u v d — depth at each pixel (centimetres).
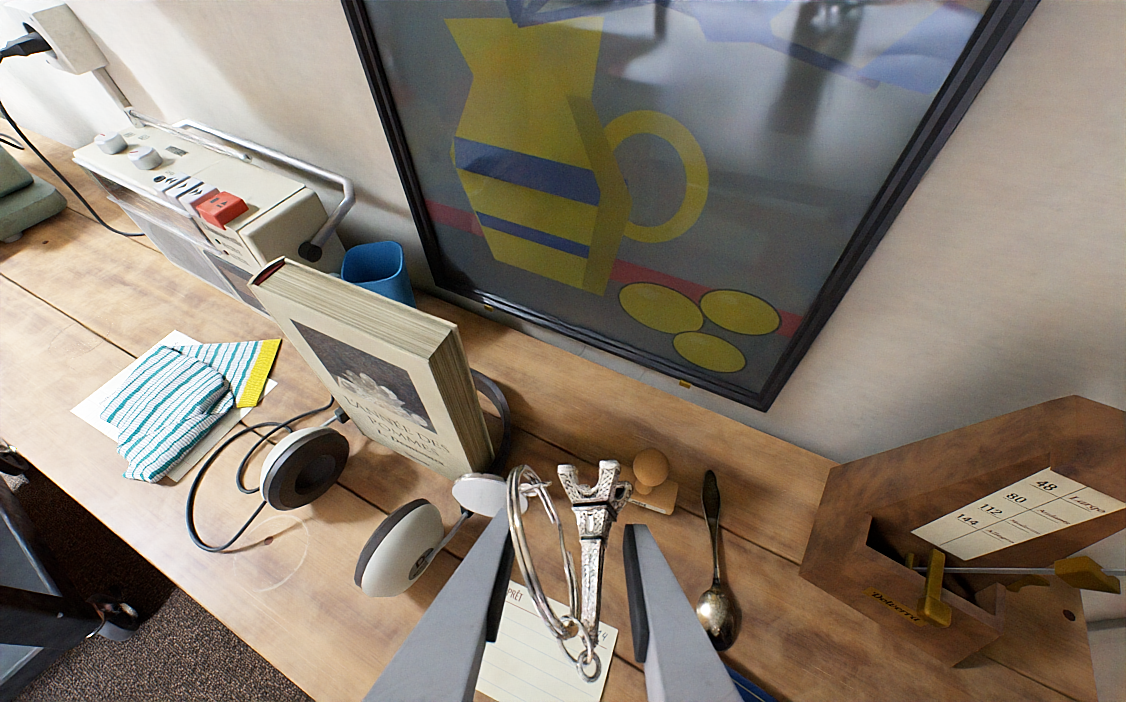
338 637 36.0
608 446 45.6
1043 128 21.7
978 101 22.1
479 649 7.9
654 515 41.4
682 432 46.4
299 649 35.6
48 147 85.2
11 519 93.6
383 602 37.5
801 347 36.0
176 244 53.4
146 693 91.2
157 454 44.0
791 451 44.9
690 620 8.4
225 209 40.6
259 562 39.6
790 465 44.0
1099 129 20.9
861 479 37.1
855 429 41.9
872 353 35.2
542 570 38.7
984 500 27.0
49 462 45.8
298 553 40.0
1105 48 19.1
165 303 59.3
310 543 40.5
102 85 62.4
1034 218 24.3
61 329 56.9
